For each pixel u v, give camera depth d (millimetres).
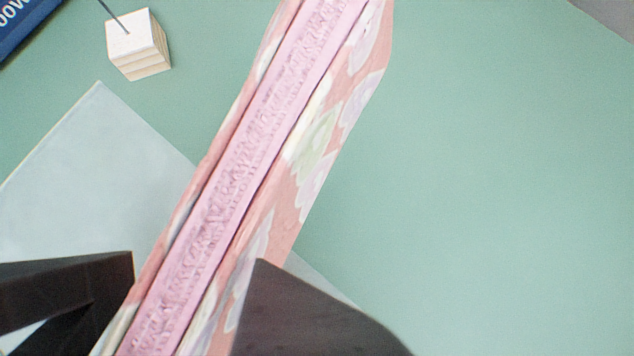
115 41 221
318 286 203
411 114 224
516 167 211
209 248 94
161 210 220
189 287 91
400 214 210
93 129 236
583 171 208
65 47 254
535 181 209
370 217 210
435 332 193
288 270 206
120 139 233
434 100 225
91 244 217
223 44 245
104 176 227
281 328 53
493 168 212
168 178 224
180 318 91
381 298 199
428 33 236
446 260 202
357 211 212
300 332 52
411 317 196
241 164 100
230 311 119
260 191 99
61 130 238
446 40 234
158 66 237
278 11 135
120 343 90
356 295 201
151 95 239
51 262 85
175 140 230
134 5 258
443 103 224
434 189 212
